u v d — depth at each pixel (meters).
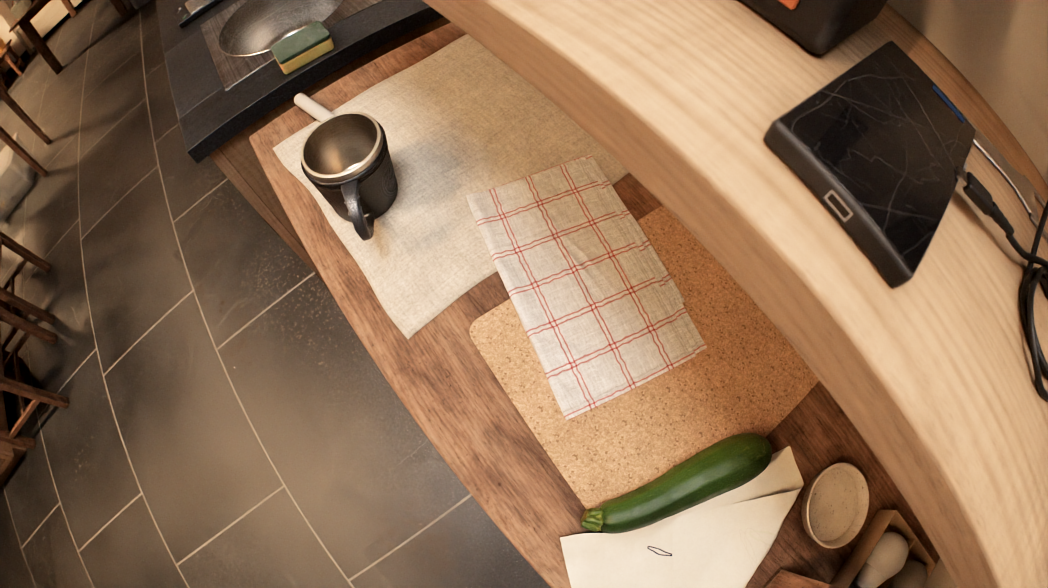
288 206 0.511
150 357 1.243
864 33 0.182
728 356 0.456
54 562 0.854
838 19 0.138
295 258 1.406
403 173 0.531
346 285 0.475
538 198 0.517
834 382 0.132
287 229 0.858
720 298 0.480
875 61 0.151
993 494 0.091
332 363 1.282
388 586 1.048
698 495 0.363
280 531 1.080
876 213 0.116
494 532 1.125
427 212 0.511
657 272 0.485
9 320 0.928
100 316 1.283
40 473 0.993
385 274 0.480
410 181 0.527
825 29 0.146
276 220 0.814
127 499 1.040
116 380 1.197
